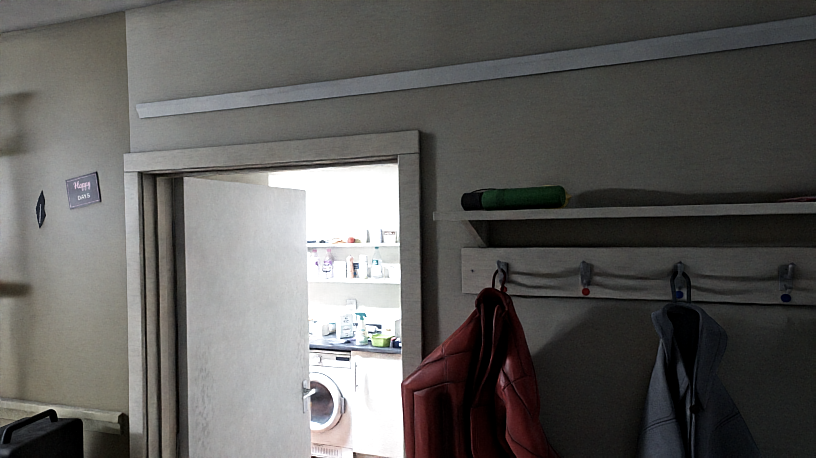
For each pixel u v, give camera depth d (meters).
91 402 1.980
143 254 1.881
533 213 1.164
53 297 2.039
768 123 1.217
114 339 1.936
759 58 1.221
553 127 1.380
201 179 2.069
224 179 2.398
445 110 1.482
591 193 1.350
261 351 2.434
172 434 1.983
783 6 1.204
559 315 1.384
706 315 1.182
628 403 1.330
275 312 2.546
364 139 1.553
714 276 1.240
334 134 1.606
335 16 1.597
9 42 2.092
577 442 1.375
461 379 1.312
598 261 1.328
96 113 1.945
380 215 4.778
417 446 1.352
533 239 1.403
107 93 1.924
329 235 4.965
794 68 1.198
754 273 1.213
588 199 1.353
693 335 1.196
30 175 2.070
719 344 1.161
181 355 1.993
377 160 1.605
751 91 1.227
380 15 1.545
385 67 1.543
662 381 1.188
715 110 1.252
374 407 4.169
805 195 1.195
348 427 4.276
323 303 5.002
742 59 1.232
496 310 1.281
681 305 1.204
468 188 1.462
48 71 2.024
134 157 1.865
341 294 4.932
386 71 1.542
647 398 1.232
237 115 1.729
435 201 1.497
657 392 1.196
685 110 1.273
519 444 1.243
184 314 1.987
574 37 1.358
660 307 1.300
